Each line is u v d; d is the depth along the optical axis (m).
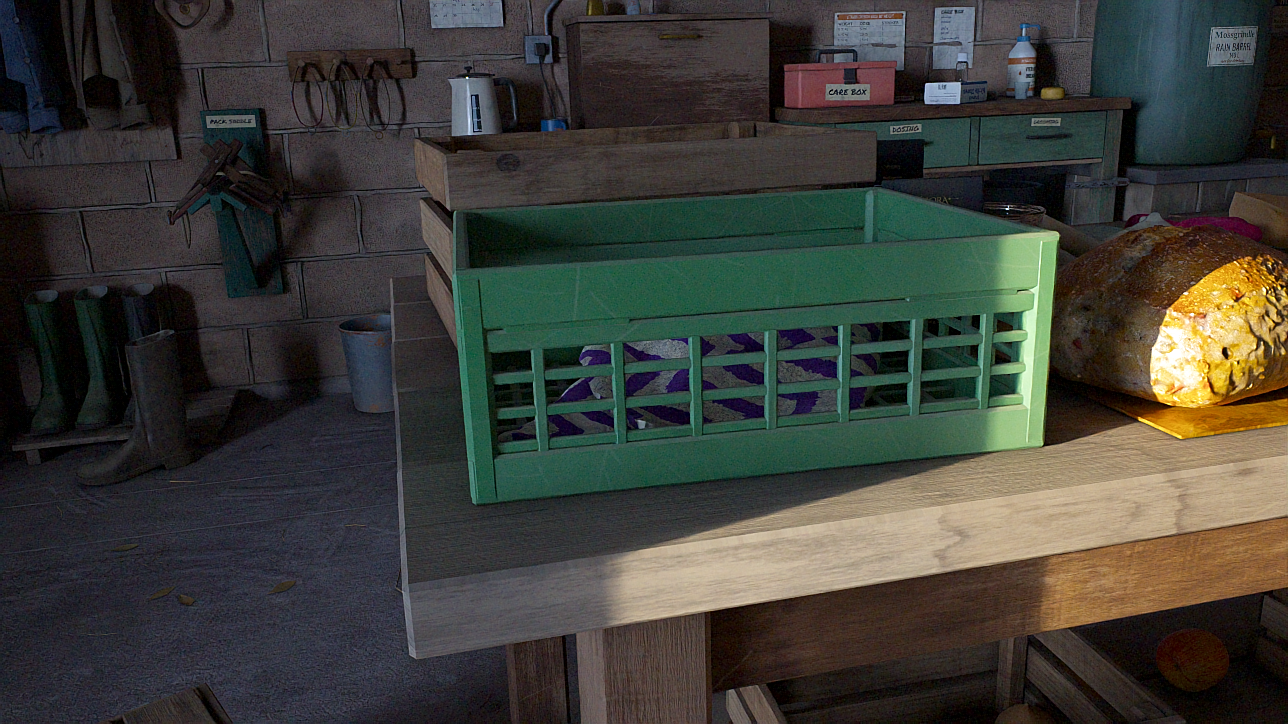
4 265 3.078
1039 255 0.575
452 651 0.483
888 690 1.321
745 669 0.616
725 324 0.552
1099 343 0.670
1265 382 0.644
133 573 2.198
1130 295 0.659
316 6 3.108
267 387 3.365
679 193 0.854
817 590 0.526
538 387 0.543
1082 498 0.554
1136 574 0.675
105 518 2.487
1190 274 0.651
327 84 3.107
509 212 0.762
